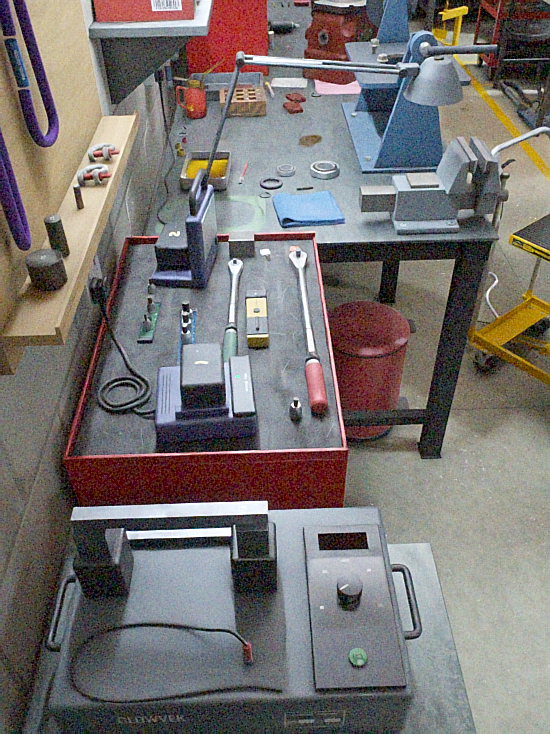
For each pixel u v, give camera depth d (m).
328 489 1.124
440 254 1.773
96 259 1.256
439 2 6.616
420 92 1.515
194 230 1.353
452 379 2.067
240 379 1.126
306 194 1.906
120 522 0.787
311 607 0.843
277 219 1.809
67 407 1.172
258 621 0.839
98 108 1.384
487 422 2.444
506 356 2.531
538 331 2.833
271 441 1.098
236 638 0.822
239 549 0.815
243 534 0.794
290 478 1.101
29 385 0.987
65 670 0.795
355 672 0.779
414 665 0.911
